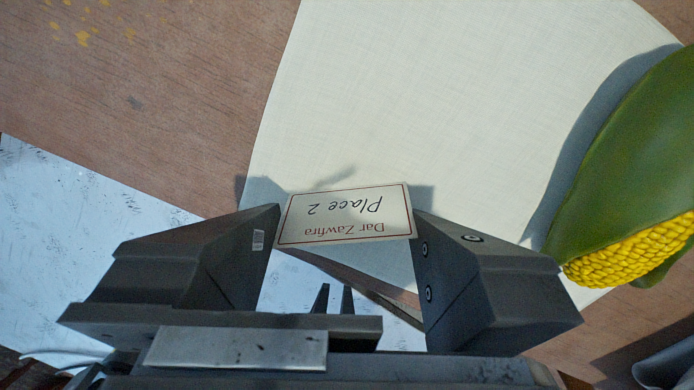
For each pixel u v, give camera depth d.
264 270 0.142
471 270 0.084
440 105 0.160
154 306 0.065
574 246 0.153
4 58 0.165
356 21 0.144
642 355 0.244
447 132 0.167
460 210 0.190
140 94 0.170
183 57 0.158
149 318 0.063
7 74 0.170
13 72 0.169
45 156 0.249
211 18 0.148
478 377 0.062
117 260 0.077
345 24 0.145
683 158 0.114
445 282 0.104
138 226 0.279
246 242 0.114
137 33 0.154
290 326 0.063
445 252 0.105
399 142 0.172
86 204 0.271
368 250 0.211
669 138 0.116
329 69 0.155
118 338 0.070
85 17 0.152
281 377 0.061
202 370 0.060
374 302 0.306
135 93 0.170
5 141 0.245
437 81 0.154
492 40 0.143
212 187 0.196
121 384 0.054
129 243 0.078
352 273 0.224
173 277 0.074
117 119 0.178
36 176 0.260
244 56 0.156
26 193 0.270
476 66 0.149
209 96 0.167
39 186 0.265
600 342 0.240
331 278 0.293
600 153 0.142
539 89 0.152
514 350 0.092
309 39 0.149
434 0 0.137
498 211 0.189
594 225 0.143
